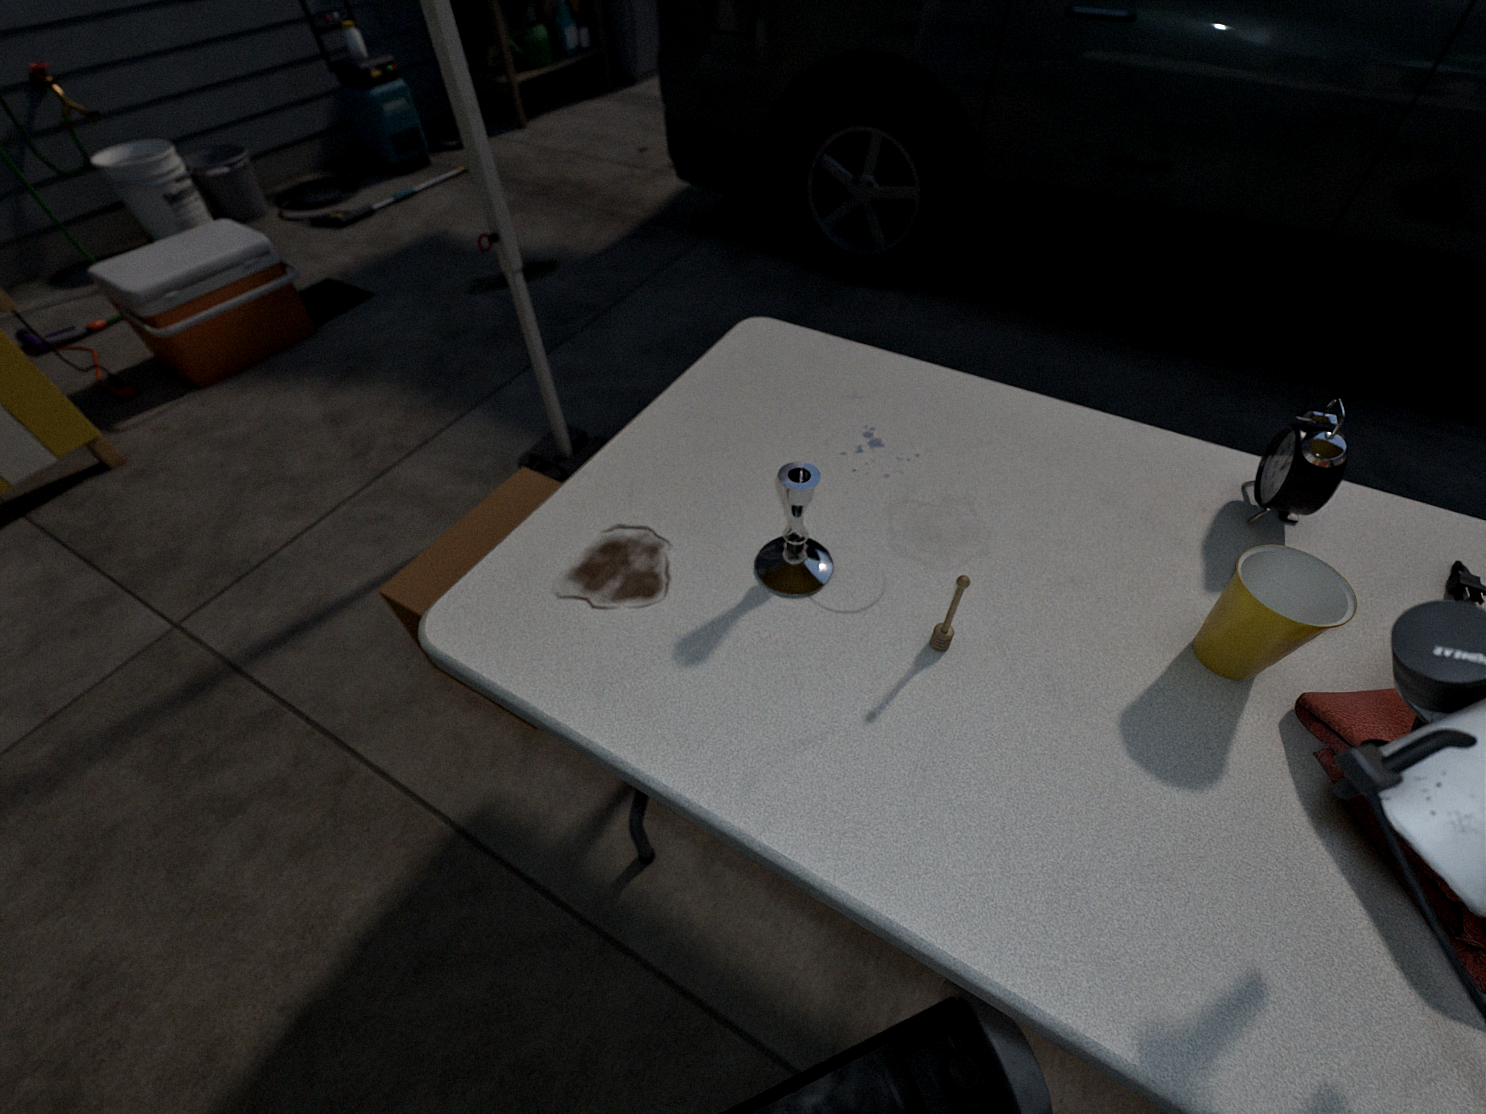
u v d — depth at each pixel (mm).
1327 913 515
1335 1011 474
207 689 1506
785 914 1182
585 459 1911
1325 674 653
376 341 2467
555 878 1229
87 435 1919
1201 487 829
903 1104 863
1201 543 768
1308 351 2317
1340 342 2345
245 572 1734
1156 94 1826
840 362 1024
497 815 1307
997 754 605
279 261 2312
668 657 679
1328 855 543
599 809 1311
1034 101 1973
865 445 894
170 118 3038
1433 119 1601
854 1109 860
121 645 1589
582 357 2371
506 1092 1026
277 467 2007
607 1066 1045
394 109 3375
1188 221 1973
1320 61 1636
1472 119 1571
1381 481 1879
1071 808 572
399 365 2359
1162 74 1794
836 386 983
